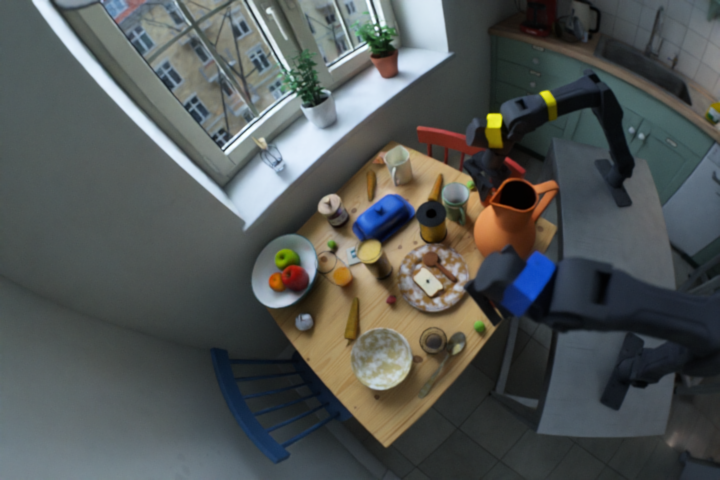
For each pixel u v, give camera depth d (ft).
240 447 1.828
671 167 2.249
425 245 2.278
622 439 2.052
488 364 3.630
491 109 4.917
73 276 1.189
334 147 2.618
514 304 0.887
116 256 1.493
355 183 2.940
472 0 2.637
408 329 2.026
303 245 2.589
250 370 3.307
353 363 1.837
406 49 3.371
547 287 0.855
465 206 2.140
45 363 0.672
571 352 1.504
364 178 2.938
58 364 0.786
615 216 1.828
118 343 1.557
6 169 0.463
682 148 1.863
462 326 1.910
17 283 0.703
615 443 2.082
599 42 2.477
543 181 3.016
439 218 2.054
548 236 2.010
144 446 1.004
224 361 2.089
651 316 0.487
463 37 3.036
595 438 2.315
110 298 1.557
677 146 1.937
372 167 2.988
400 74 2.978
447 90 3.545
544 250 1.968
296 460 2.226
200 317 2.537
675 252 2.990
